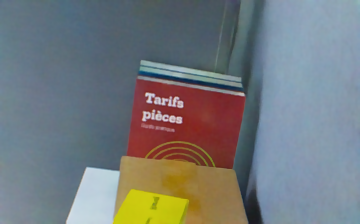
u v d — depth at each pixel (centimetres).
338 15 63.8
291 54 84.9
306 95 72.8
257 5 125.9
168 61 114.6
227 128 100.6
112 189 109.7
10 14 106.9
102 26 110.2
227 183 92.9
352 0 59.5
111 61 112.8
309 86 71.9
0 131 114.2
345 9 61.5
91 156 119.0
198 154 101.5
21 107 113.2
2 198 119.2
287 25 90.7
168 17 111.6
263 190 91.3
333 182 57.4
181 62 115.1
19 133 115.0
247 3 143.4
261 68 109.3
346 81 57.8
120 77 114.2
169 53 114.1
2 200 119.3
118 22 110.5
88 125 116.6
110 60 112.7
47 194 120.4
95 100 115.1
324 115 63.7
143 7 110.2
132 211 63.8
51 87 112.8
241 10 153.7
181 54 114.5
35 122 114.7
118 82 114.5
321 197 60.6
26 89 112.2
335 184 56.7
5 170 117.2
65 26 109.2
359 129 52.2
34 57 110.3
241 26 148.9
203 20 112.9
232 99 98.9
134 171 89.6
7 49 109.0
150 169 91.3
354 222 50.2
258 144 101.2
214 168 96.9
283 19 94.6
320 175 62.1
